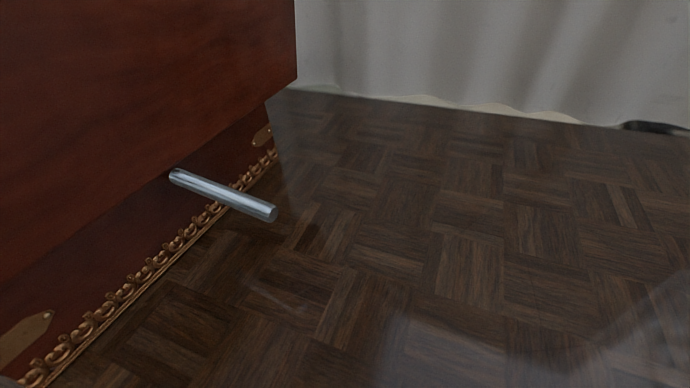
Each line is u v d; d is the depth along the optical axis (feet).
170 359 0.597
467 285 0.689
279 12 0.650
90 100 0.376
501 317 0.630
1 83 0.297
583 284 0.677
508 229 0.807
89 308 0.604
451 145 1.119
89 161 0.401
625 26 0.984
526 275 0.701
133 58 0.405
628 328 0.601
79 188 0.401
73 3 0.326
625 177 0.942
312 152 1.126
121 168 0.446
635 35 0.977
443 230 0.814
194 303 0.686
